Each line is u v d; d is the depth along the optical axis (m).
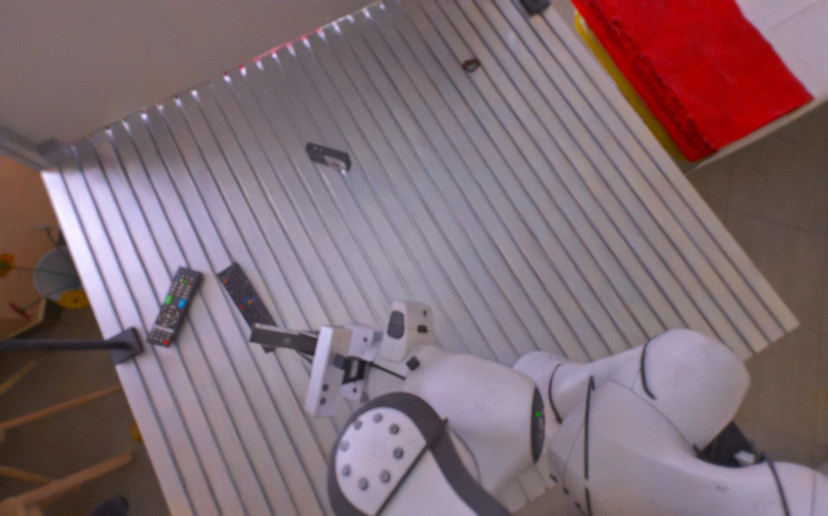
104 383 1.524
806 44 1.189
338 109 0.892
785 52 1.182
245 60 0.913
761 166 1.743
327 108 0.894
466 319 0.784
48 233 1.386
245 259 0.811
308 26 0.919
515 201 0.842
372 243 0.820
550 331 0.785
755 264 1.640
